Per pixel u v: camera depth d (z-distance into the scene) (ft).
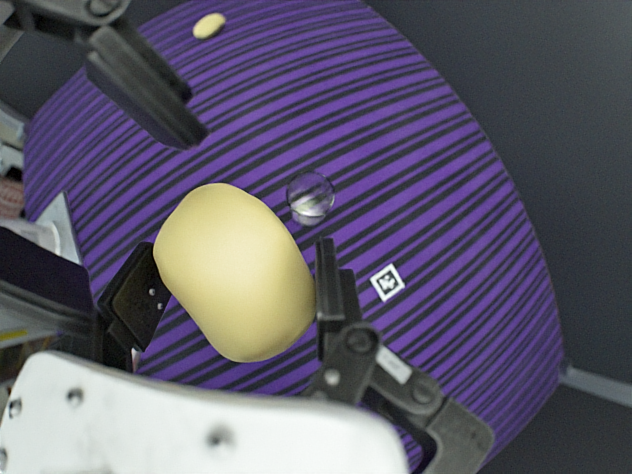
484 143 1.552
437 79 1.576
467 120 1.558
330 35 1.540
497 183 1.528
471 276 1.442
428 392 0.166
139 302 0.274
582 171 0.882
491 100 1.308
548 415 1.242
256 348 0.291
